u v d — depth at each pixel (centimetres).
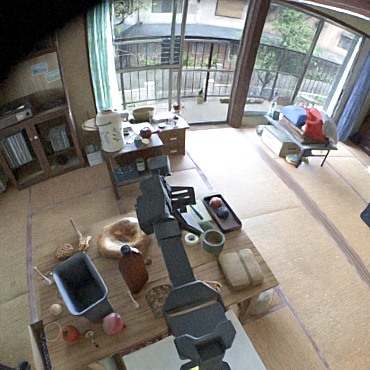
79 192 177.2
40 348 108.4
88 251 81.0
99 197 179.0
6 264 134.3
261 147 264.7
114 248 79.3
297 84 256.7
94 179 187.2
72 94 142.0
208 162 228.1
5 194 159.2
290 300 174.8
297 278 185.2
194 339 34.1
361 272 205.5
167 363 73.5
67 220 162.4
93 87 147.7
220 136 258.9
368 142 326.5
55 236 154.0
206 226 93.1
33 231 151.1
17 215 153.4
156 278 82.7
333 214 233.5
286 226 208.3
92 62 126.2
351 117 296.6
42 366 103.3
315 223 219.7
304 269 190.9
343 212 239.9
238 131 273.9
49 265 74.7
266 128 254.7
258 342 155.4
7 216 150.5
